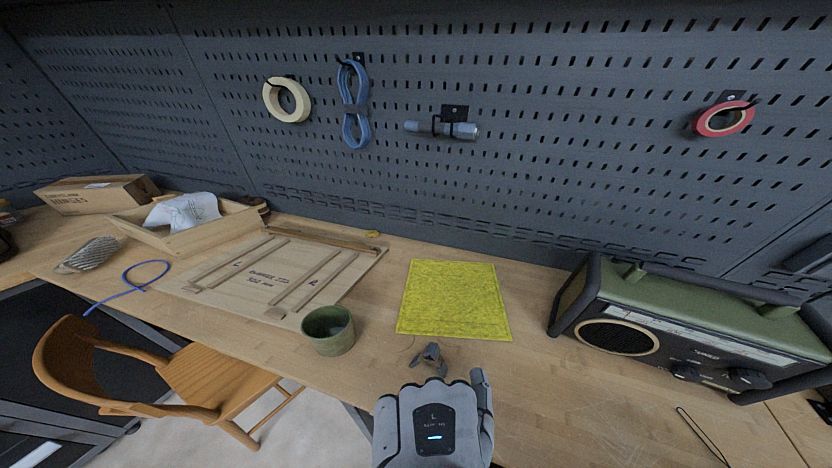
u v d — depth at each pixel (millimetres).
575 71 424
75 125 953
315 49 532
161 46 646
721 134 392
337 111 611
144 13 601
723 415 403
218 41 588
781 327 355
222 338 489
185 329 504
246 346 477
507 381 438
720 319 364
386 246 790
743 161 433
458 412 181
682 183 483
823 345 331
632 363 476
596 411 402
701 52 367
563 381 441
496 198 631
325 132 661
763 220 481
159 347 988
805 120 379
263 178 864
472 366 459
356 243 730
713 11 339
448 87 501
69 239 759
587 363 472
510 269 712
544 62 429
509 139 529
